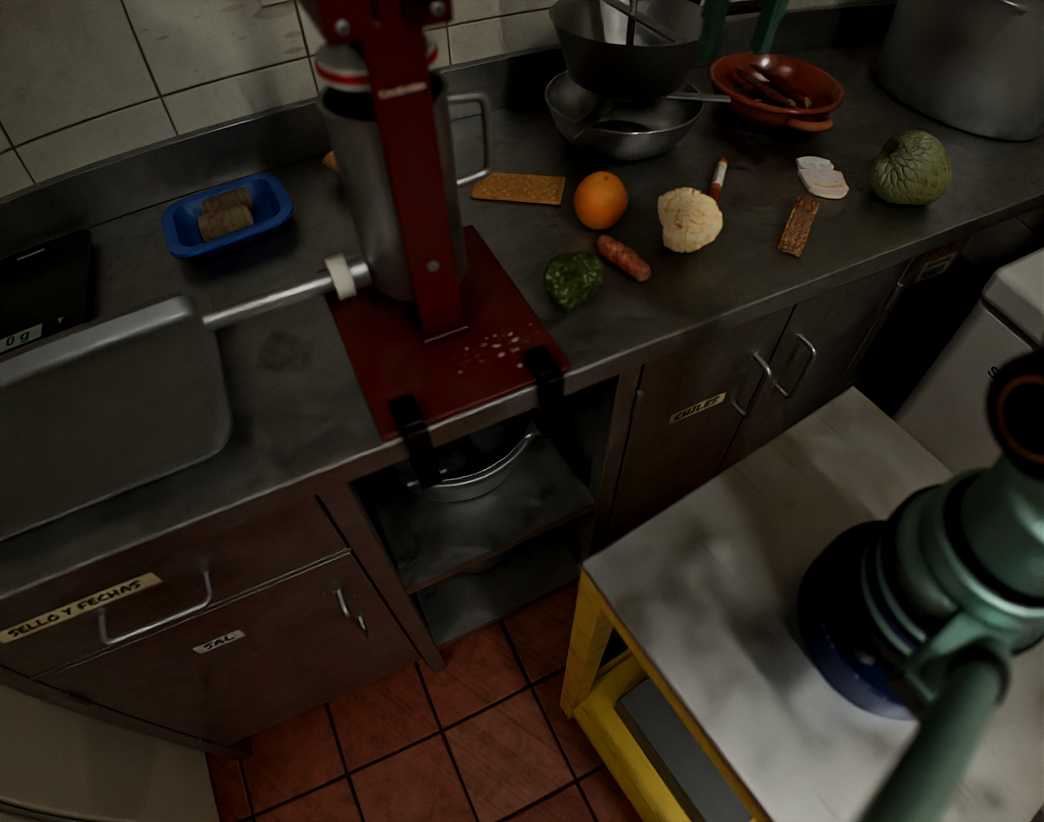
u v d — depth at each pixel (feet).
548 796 3.601
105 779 2.465
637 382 2.344
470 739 3.806
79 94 2.124
